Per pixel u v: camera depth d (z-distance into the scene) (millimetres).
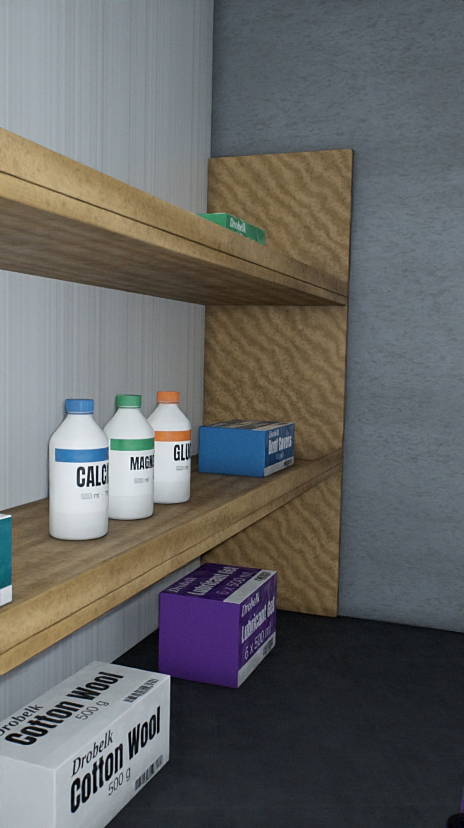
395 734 1303
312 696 1441
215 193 1914
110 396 1520
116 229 783
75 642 1441
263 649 1609
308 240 1841
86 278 1289
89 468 1018
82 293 1406
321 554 1881
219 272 1144
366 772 1181
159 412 1290
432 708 1403
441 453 1787
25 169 637
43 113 1268
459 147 1730
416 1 1741
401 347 1802
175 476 1284
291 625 1817
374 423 1835
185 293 1564
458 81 1721
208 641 1480
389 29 1765
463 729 1326
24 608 665
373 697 1442
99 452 1027
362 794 1122
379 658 1630
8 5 1171
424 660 1625
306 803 1096
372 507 1850
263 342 1896
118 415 1163
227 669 1470
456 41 1717
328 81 1820
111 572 807
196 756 1216
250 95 1888
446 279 1758
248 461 1599
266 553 1929
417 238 1774
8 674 1251
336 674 1543
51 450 1028
